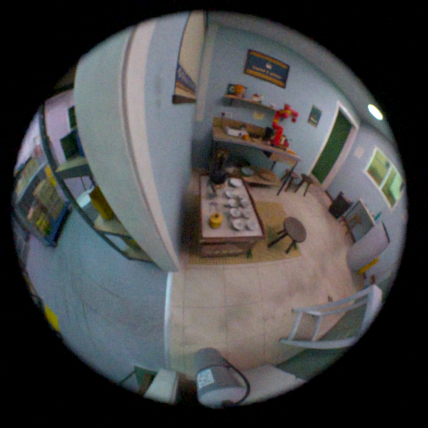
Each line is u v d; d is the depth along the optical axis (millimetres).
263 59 584
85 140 129
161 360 355
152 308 673
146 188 262
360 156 983
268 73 754
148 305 682
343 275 864
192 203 1437
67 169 196
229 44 459
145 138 210
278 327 608
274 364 306
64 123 985
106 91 77
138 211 302
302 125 1263
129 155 182
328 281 855
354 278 769
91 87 54
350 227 1435
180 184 888
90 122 107
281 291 849
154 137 284
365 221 1007
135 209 295
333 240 1291
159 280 840
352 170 1324
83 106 75
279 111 978
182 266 954
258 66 698
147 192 271
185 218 1285
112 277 746
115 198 260
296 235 895
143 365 257
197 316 692
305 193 1874
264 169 1797
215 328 634
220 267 988
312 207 1748
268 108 1149
